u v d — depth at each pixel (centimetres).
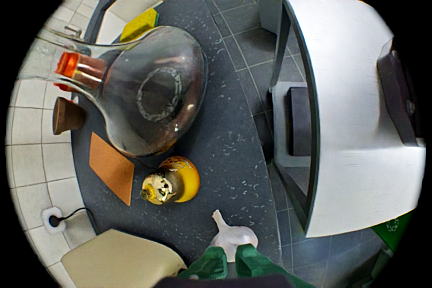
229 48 106.3
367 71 12.8
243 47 102.6
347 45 13.6
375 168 13.4
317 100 17.0
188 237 20.7
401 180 10.4
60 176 28.8
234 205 18.1
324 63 15.8
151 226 23.2
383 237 39.8
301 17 15.8
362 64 13.0
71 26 28.5
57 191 26.1
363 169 14.4
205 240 19.7
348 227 15.0
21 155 14.6
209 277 6.7
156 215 22.5
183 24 19.4
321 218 16.9
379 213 12.4
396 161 11.2
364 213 13.9
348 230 14.9
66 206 27.6
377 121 13.0
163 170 16.1
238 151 17.6
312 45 16.0
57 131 22.2
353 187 15.1
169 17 20.4
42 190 20.4
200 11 18.3
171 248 20.2
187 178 17.6
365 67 12.8
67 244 21.5
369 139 13.9
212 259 9.0
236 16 101.7
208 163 18.9
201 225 19.7
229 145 18.0
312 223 17.4
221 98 18.0
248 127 17.1
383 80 10.9
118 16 46.9
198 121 19.1
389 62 7.9
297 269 92.7
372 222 12.9
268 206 16.7
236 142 17.7
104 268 11.7
